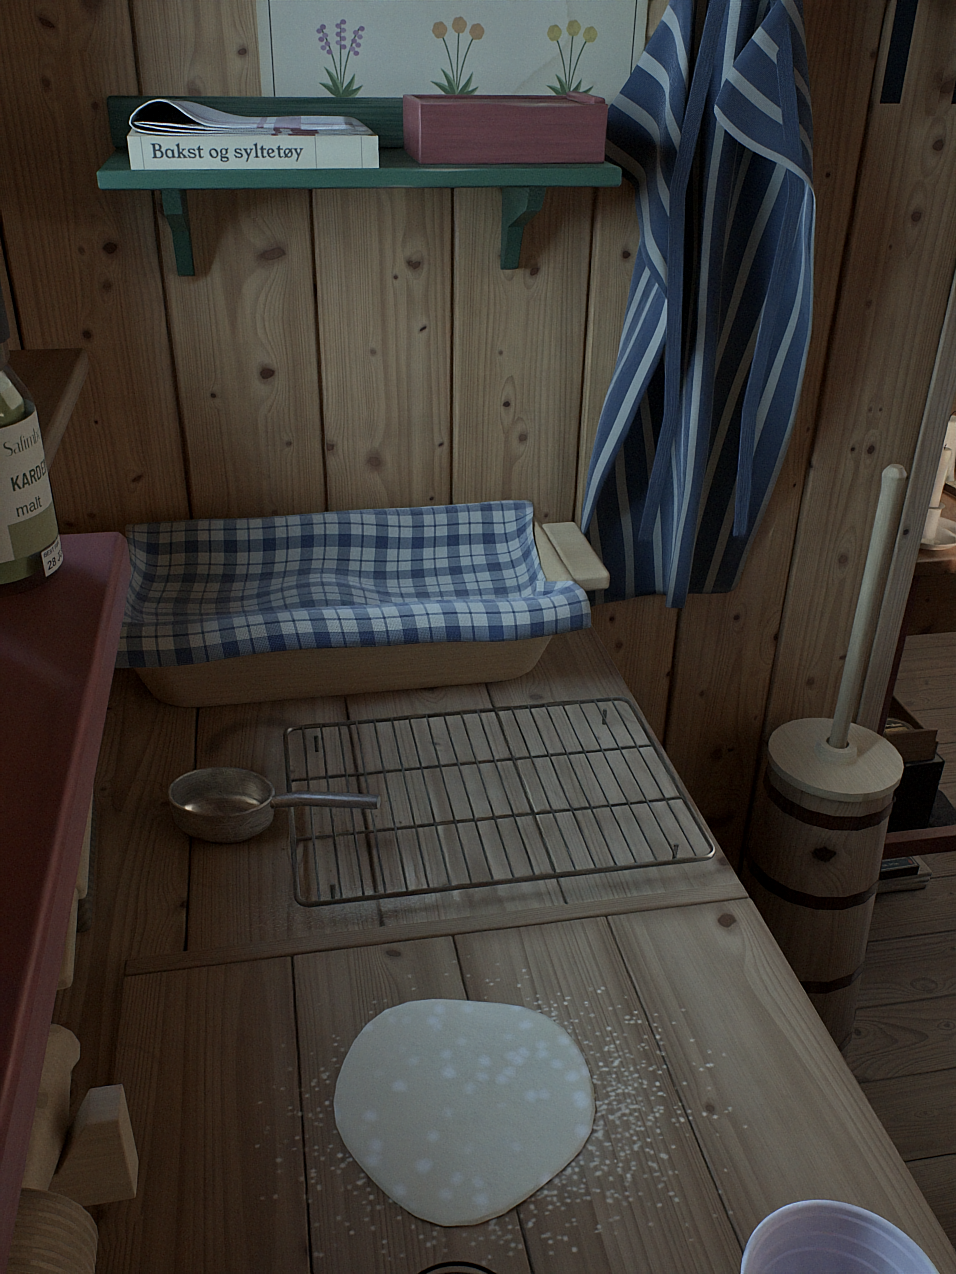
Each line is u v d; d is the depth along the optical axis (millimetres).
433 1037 785
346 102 1191
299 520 1335
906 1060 1814
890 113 1324
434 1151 706
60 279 1239
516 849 1000
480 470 1446
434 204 1278
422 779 1088
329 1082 754
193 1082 752
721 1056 779
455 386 1387
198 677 1153
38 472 368
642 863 954
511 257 1295
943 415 1527
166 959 848
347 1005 812
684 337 1375
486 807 1052
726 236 1336
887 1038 1852
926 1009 1908
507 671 1233
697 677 1676
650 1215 675
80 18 1124
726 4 1195
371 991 824
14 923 243
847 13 1260
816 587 1637
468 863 983
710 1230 667
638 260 1318
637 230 1334
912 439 1549
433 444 1418
